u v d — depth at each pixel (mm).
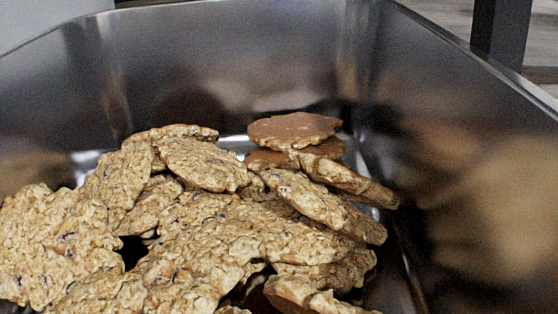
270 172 321
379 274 332
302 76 492
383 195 323
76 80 383
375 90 455
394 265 340
